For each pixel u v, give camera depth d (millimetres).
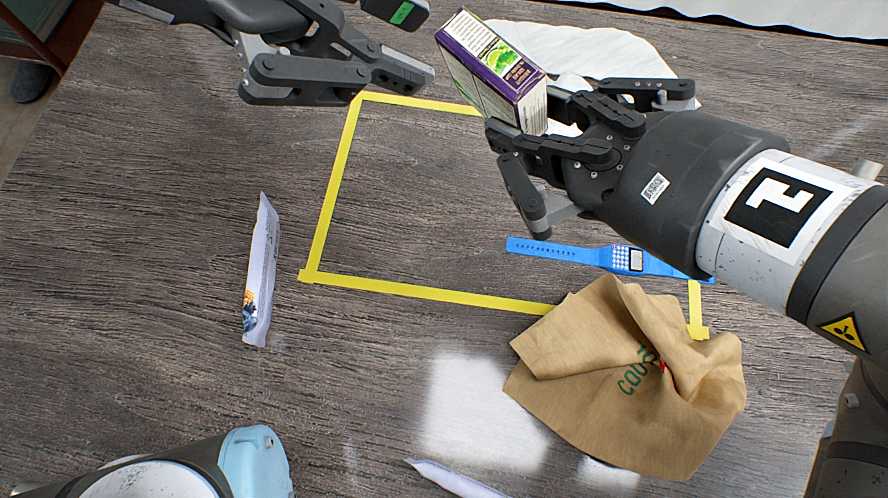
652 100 299
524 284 544
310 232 560
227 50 657
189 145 599
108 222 557
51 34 1379
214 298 527
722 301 543
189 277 535
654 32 692
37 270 533
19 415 477
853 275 166
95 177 578
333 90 249
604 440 461
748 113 643
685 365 460
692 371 461
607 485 469
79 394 486
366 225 565
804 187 185
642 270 541
